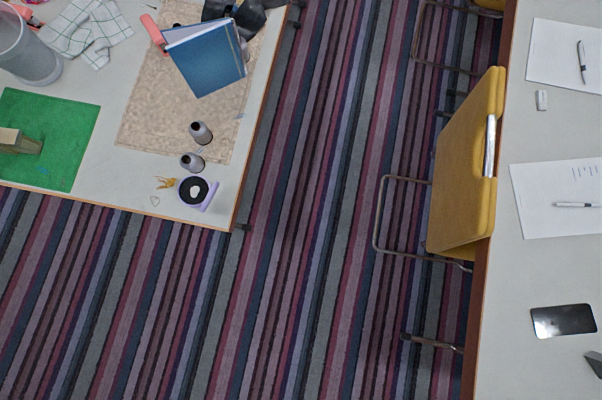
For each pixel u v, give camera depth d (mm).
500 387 773
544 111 908
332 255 1548
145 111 862
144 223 1545
